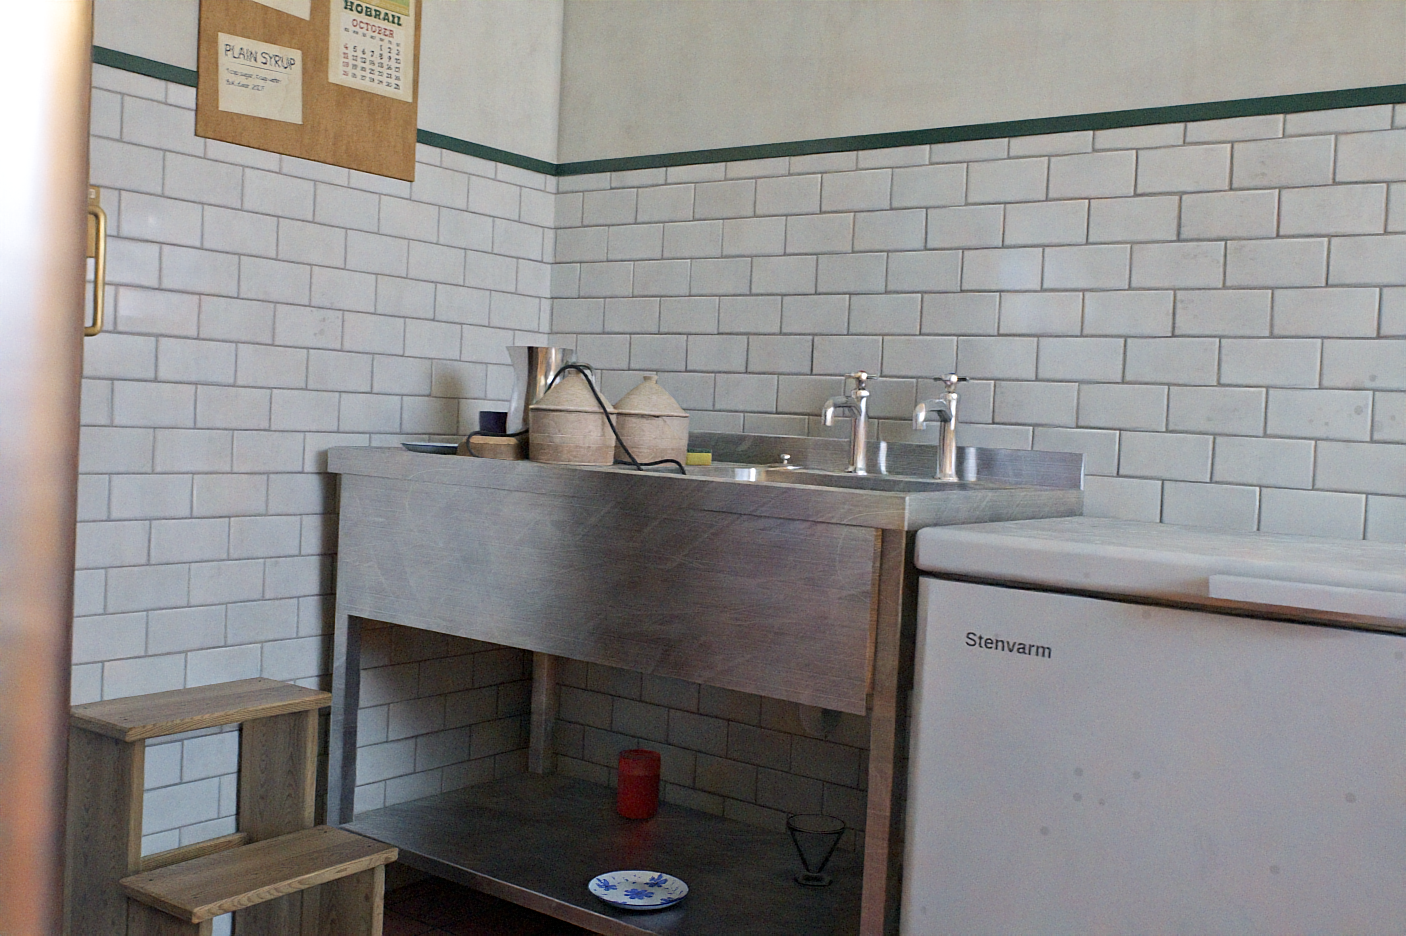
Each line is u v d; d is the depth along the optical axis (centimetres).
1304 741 150.4
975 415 243.1
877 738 186.5
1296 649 150.9
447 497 235.0
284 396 250.7
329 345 258.0
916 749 179.1
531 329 300.7
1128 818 162.1
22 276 20.8
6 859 21.2
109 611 226.1
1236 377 216.3
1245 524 215.5
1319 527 208.9
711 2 278.4
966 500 195.5
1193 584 157.2
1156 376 223.9
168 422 232.5
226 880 209.0
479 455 239.1
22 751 21.3
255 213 243.7
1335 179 207.7
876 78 255.5
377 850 226.4
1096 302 229.9
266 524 249.3
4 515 20.8
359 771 269.9
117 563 226.7
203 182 235.0
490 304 290.6
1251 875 153.7
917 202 250.0
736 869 241.2
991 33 241.7
